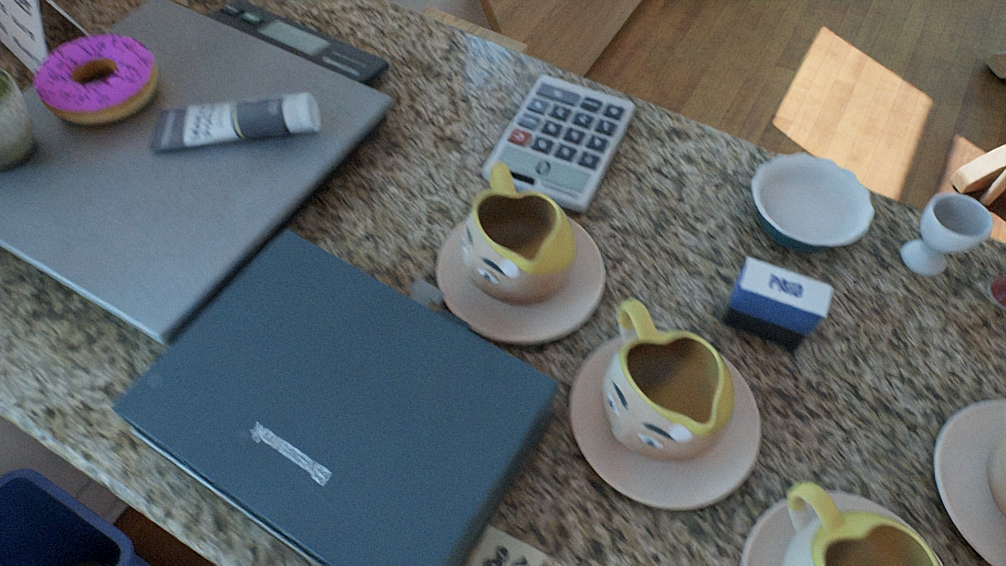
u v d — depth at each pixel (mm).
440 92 756
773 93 2071
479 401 492
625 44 2179
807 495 452
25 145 630
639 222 665
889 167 1920
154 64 683
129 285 571
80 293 573
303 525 445
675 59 2145
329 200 673
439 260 623
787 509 512
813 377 581
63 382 568
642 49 2168
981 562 504
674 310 613
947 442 541
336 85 701
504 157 683
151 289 569
